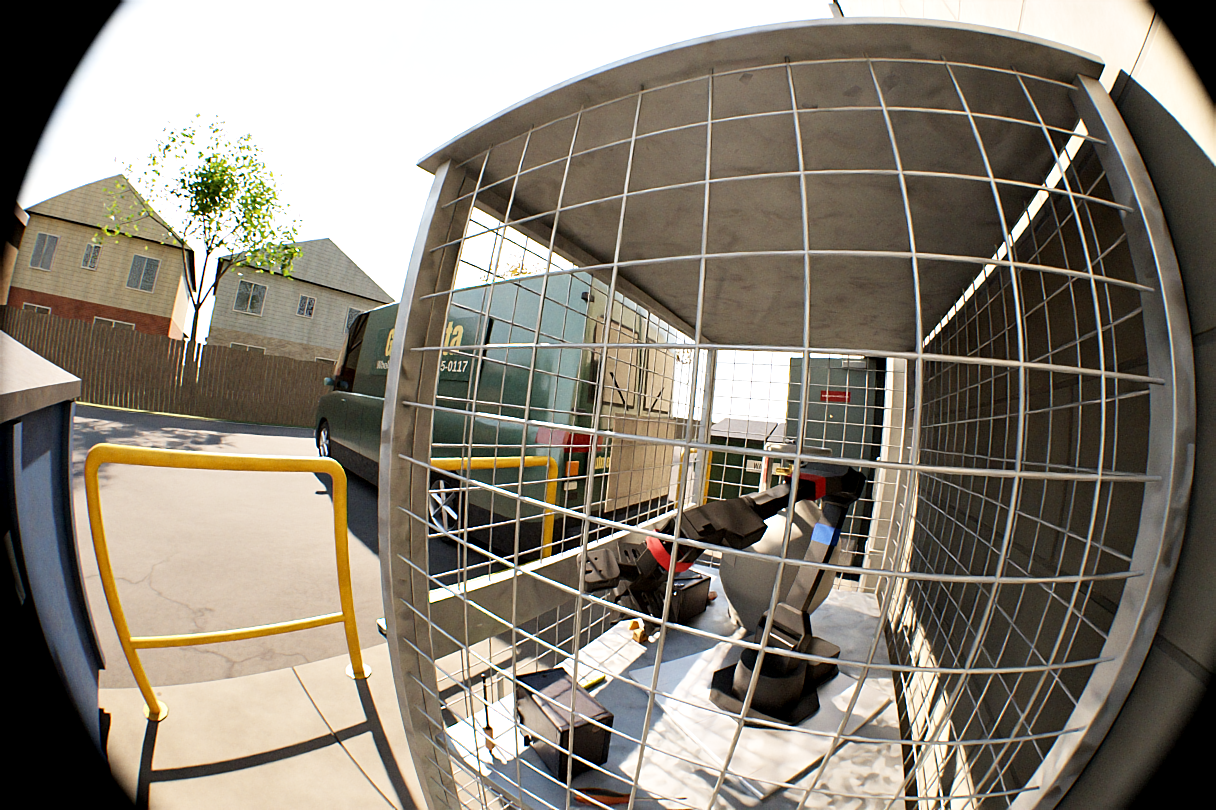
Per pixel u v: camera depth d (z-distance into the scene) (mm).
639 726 483
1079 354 202
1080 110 105
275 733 614
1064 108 127
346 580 1206
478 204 465
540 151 396
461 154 395
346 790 553
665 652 729
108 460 391
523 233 558
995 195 151
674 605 863
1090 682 82
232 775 317
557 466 2451
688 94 289
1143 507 91
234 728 504
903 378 1189
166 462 600
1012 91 150
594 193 491
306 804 409
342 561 1204
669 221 553
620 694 569
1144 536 83
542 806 292
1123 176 86
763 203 463
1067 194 121
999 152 226
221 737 424
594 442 265
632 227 586
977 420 480
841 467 583
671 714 509
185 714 379
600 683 597
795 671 525
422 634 404
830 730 434
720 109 303
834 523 604
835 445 3438
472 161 412
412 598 399
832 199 417
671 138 359
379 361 4150
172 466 624
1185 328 63
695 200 484
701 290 239
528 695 416
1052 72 105
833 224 476
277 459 996
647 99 302
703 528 461
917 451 172
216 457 779
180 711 371
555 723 362
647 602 500
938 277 541
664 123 336
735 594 847
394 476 383
